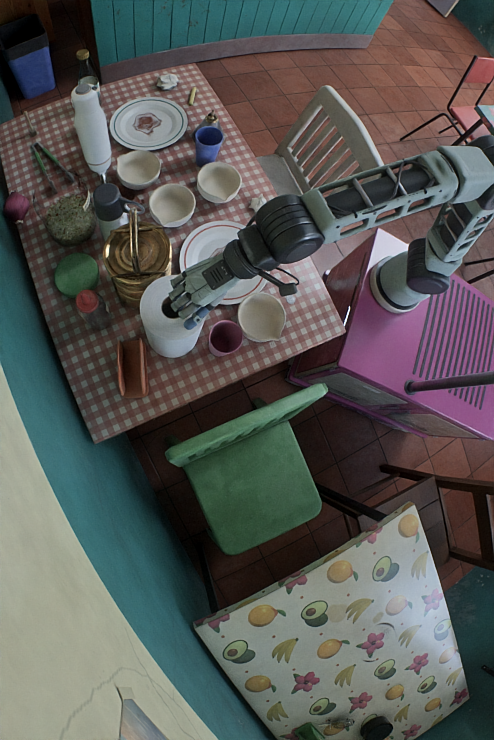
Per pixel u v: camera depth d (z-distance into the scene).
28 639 0.259
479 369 1.197
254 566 1.630
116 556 0.652
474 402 1.182
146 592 0.704
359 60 2.038
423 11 2.324
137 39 1.478
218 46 1.736
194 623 0.882
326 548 1.687
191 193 0.891
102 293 0.899
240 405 1.686
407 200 0.470
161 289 0.689
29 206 0.863
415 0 2.341
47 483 0.511
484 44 2.393
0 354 0.534
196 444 0.828
